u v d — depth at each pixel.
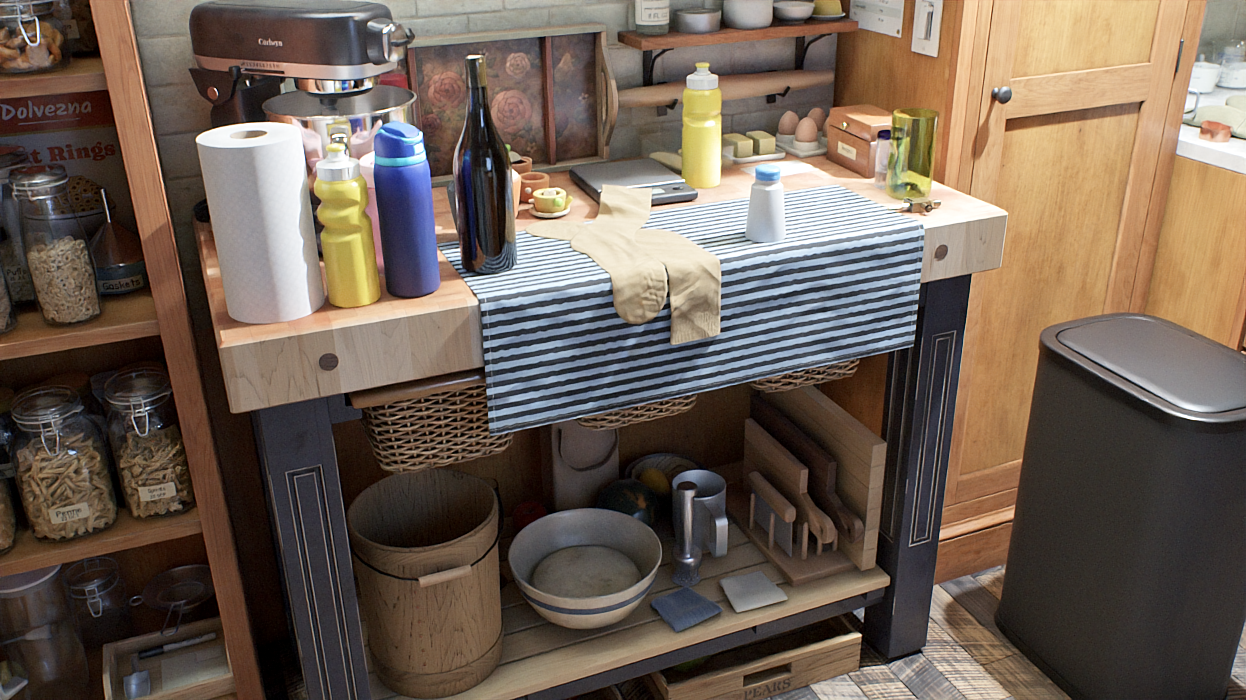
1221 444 1.713
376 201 1.441
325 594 1.583
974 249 1.775
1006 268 2.125
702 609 1.960
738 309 1.631
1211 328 2.173
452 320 1.462
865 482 1.984
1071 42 1.975
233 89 1.624
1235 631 1.929
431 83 1.903
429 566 1.675
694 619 1.944
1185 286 2.212
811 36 2.175
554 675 1.837
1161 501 1.780
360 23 1.519
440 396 1.575
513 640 1.919
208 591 2.034
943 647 2.180
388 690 1.811
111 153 1.688
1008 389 2.257
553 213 1.765
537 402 1.556
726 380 1.672
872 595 2.066
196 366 1.571
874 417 2.324
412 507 1.888
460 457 1.645
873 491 1.983
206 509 1.660
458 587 1.714
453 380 1.512
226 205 1.343
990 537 2.372
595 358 1.566
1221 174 2.091
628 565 1.980
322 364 1.413
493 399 1.526
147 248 1.483
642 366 1.603
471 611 1.750
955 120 1.931
